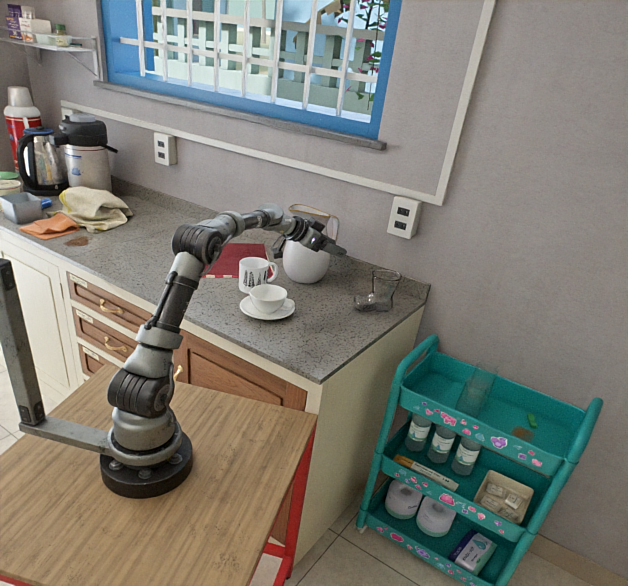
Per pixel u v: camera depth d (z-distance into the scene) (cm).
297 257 152.0
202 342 139.7
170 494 98.1
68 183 211.7
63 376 200.7
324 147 157.5
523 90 121.2
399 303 153.3
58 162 204.1
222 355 136.9
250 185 180.3
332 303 149.4
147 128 198.4
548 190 126.6
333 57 303.2
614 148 115.5
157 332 90.3
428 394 145.9
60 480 98.5
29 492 95.4
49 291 179.2
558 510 160.9
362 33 282.1
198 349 142.1
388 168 148.3
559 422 139.5
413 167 143.9
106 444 96.7
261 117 163.5
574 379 141.5
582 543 160.6
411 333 159.3
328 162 158.8
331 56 302.1
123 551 86.8
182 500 97.1
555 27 113.0
